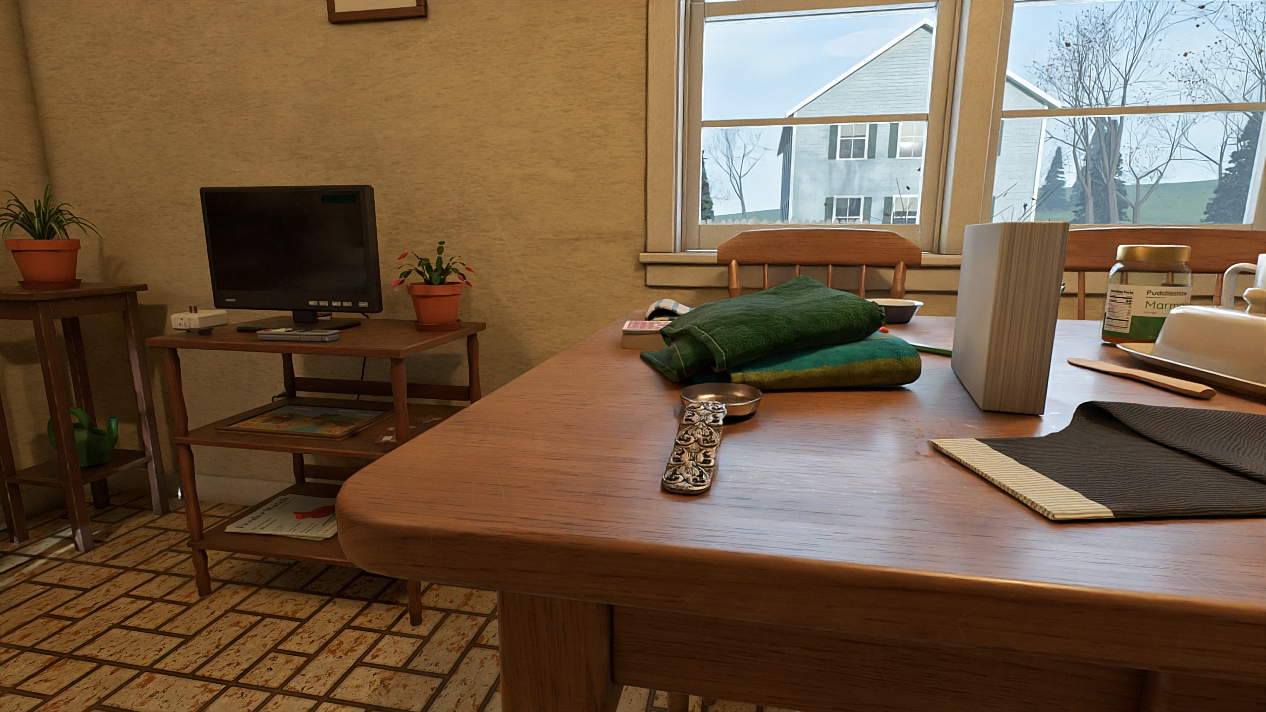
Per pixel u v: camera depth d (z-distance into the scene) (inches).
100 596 58.78
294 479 76.82
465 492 11.08
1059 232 14.93
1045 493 10.72
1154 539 9.43
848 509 10.43
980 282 17.42
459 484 11.43
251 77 67.76
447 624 54.70
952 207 57.13
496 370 68.55
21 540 68.86
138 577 62.05
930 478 11.77
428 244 67.33
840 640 11.86
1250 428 13.45
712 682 12.58
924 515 10.21
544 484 11.44
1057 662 11.11
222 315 56.24
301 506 64.03
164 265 74.66
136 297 71.37
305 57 66.08
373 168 66.93
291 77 66.83
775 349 18.30
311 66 66.14
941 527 9.80
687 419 13.12
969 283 19.07
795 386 18.23
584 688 12.85
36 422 75.35
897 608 8.55
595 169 62.20
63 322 72.90
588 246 63.84
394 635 53.18
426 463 12.47
